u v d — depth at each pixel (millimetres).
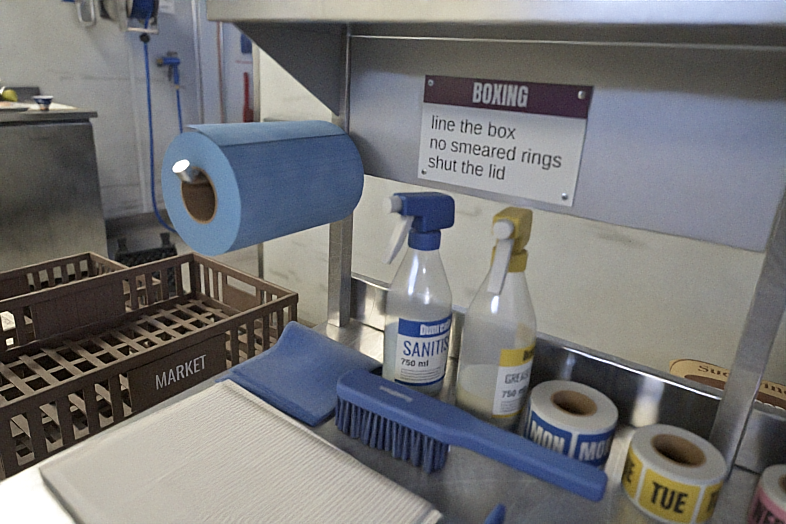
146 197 3904
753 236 481
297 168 587
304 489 478
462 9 387
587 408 572
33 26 3088
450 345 732
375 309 794
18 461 864
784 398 1252
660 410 591
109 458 500
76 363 1142
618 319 1640
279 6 483
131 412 969
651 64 494
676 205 510
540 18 359
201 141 537
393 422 534
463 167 625
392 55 646
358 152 672
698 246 1468
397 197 569
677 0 313
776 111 450
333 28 538
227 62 4175
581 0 342
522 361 564
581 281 1677
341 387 556
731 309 1459
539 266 1745
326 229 2245
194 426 550
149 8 3313
